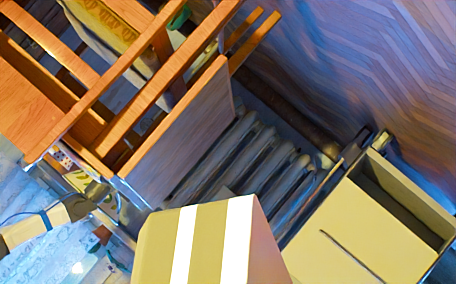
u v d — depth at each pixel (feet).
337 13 9.988
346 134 14.402
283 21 11.759
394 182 12.478
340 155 12.796
